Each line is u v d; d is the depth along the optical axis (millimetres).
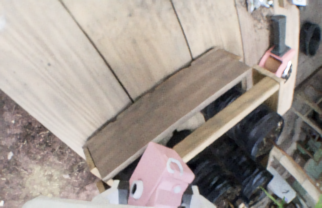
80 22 214
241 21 288
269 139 262
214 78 277
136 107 332
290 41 365
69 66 258
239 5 257
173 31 274
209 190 346
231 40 321
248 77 420
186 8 245
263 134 235
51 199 141
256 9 257
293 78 499
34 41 206
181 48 305
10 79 228
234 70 264
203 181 358
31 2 162
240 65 262
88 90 302
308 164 4062
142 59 297
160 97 314
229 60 277
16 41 193
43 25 195
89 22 219
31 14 175
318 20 1126
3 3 144
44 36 207
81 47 243
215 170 352
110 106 342
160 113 299
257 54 371
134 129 311
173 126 280
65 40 225
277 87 220
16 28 180
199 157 377
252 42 338
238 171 433
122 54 277
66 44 230
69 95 293
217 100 298
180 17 256
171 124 279
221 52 295
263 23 302
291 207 5999
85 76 281
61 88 278
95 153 332
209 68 291
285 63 342
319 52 1578
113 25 235
